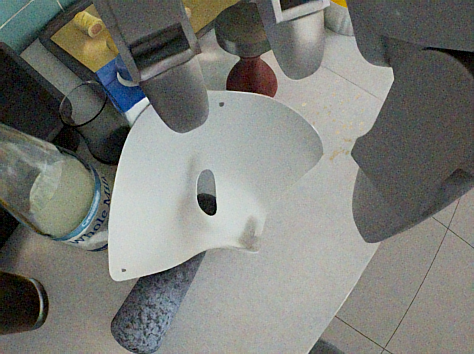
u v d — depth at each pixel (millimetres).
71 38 390
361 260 256
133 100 186
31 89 353
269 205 262
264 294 249
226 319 242
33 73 289
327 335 1007
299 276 254
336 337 1002
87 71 359
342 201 278
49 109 338
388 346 969
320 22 108
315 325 236
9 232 269
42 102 344
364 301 1047
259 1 105
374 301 1044
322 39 114
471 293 1011
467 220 1137
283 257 261
